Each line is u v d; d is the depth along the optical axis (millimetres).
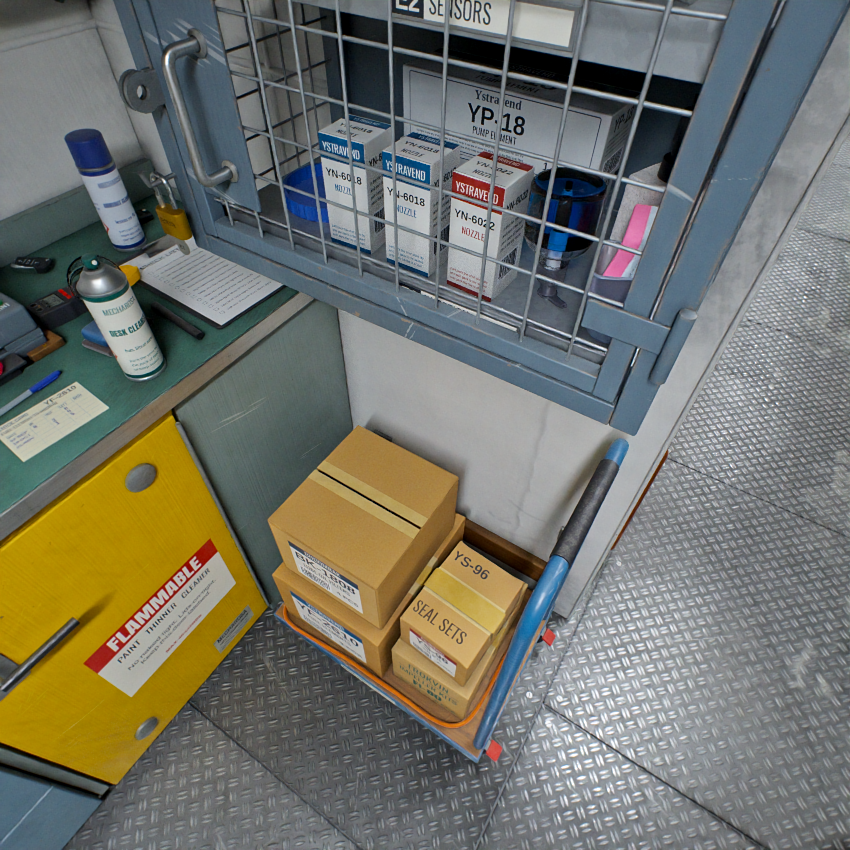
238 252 701
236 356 960
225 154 600
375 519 1093
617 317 456
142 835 1234
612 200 408
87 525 861
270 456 1228
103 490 858
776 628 1558
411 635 1128
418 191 568
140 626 1078
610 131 564
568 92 378
